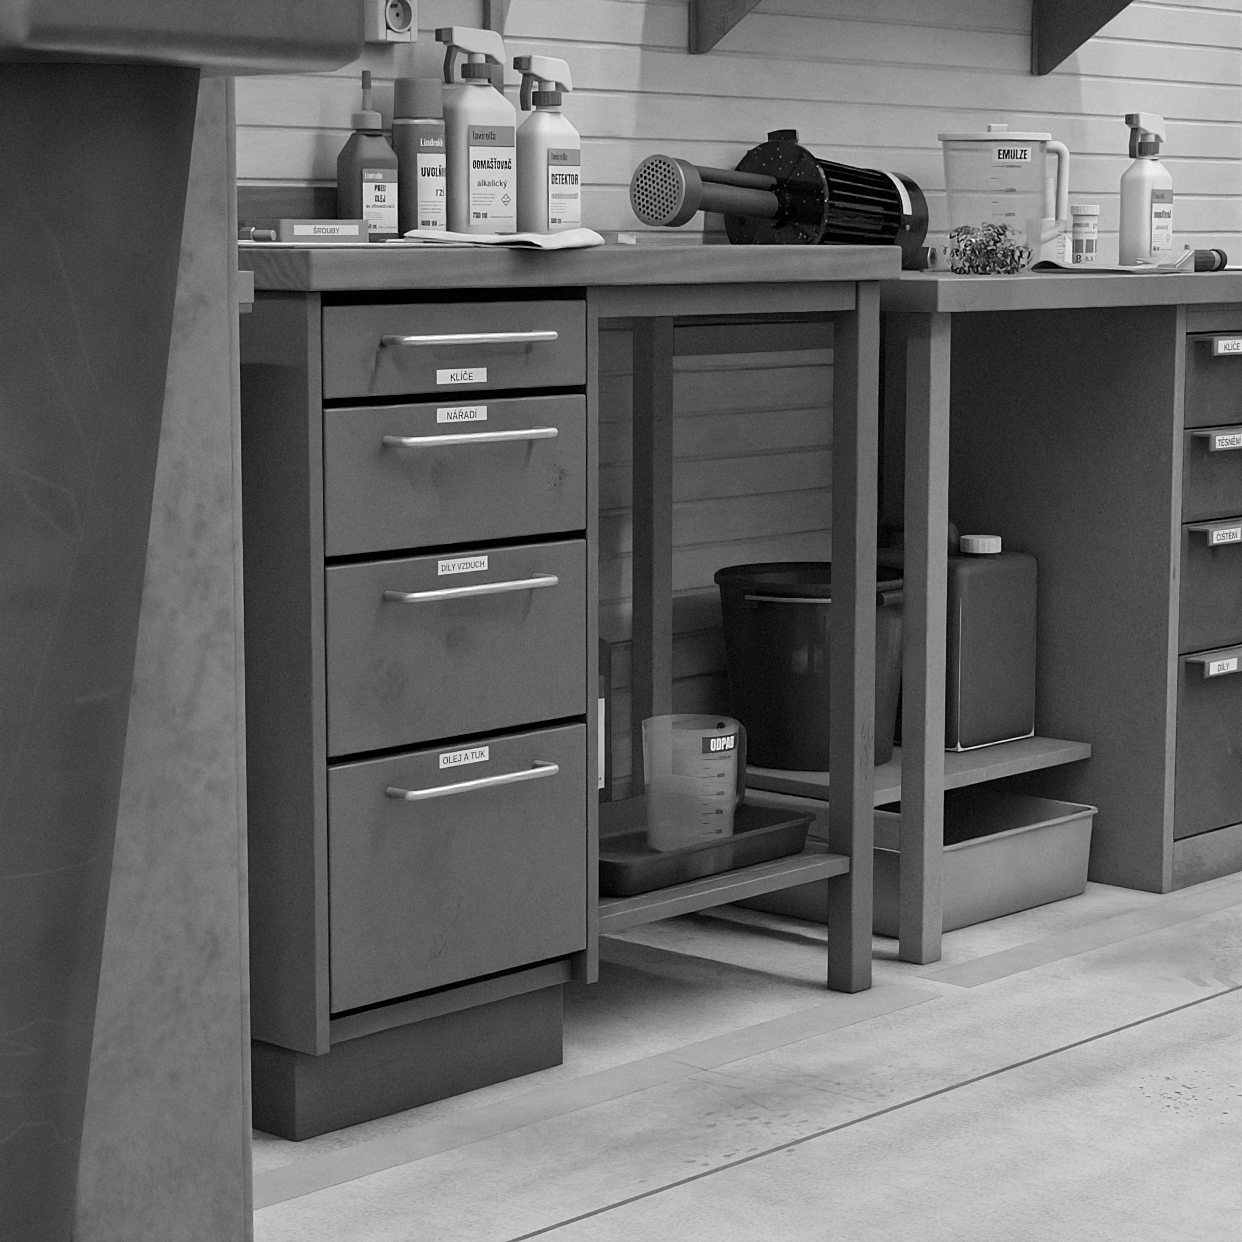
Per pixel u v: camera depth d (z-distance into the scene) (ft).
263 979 9.869
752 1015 11.487
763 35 13.769
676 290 10.698
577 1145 9.856
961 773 13.015
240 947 0.837
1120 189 15.047
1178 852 13.643
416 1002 10.145
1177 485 13.363
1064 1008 11.593
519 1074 10.647
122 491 0.644
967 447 14.086
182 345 0.802
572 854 10.528
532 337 9.972
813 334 13.754
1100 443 13.574
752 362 13.917
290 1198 9.312
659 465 13.054
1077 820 13.453
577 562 10.414
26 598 0.634
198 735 0.818
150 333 0.646
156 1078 0.818
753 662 13.039
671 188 12.675
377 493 9.690
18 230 0.629
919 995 11.783
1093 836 13.804
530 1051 10.679
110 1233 0.811
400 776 9.878
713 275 10.729
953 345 14.086
